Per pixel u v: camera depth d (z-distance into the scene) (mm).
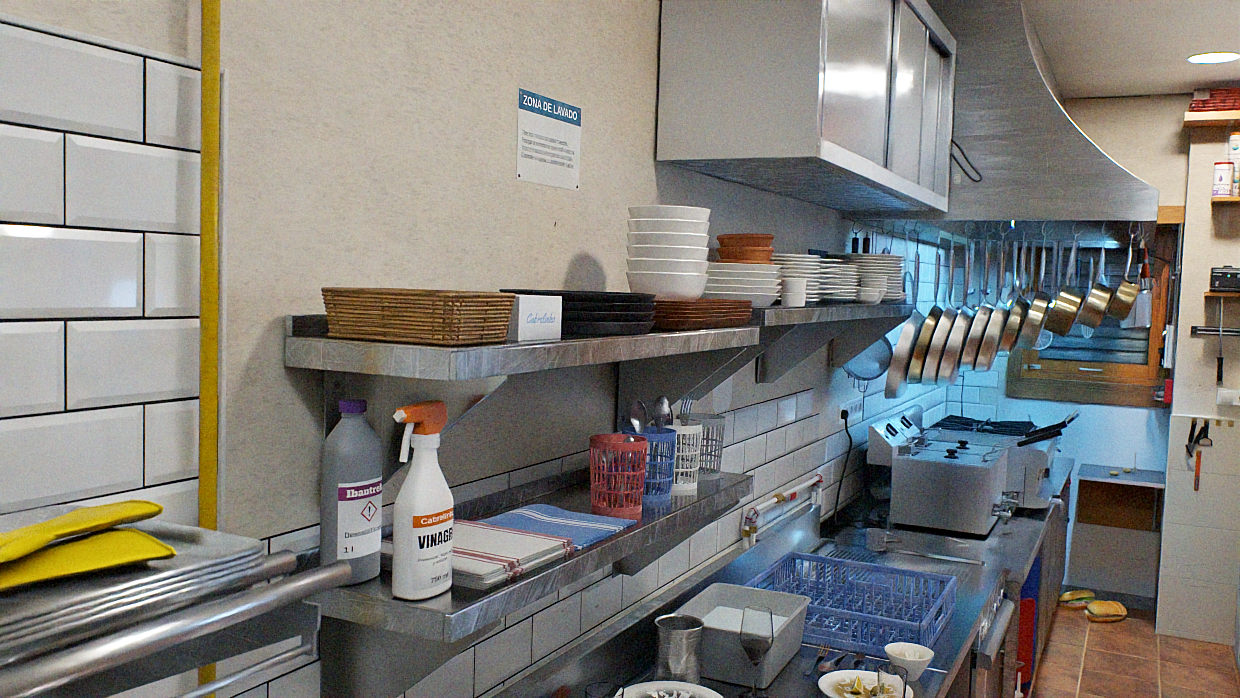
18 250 1094
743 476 2337
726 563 2941
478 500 1867
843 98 2524
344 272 1551
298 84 1446
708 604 2664
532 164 1997
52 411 1143
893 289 3574
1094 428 6028
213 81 1267
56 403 1143
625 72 2326
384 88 1606
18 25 1084
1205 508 5407
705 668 2409
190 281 1293
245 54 1359
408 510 1363
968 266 3856
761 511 3256
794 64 2313
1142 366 5936
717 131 2402
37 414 1129
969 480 3989
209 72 1264
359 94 1557
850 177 2794
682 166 2585
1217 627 5407
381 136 1607
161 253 1252
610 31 2251
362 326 1404
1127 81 5257
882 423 4289
